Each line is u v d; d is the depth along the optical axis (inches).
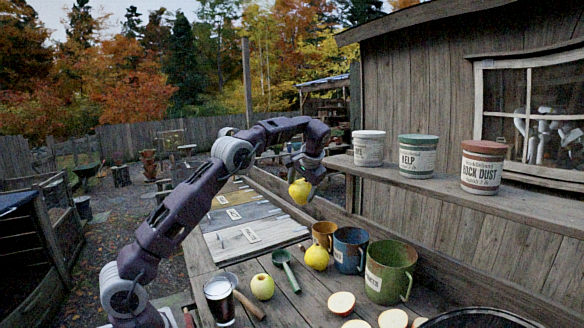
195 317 58.78
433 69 47.64
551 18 25.48
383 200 67.52
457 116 44.80
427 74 49.31
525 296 14.21
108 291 11.71
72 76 1088.13
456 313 14.18
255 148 17.95
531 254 31.39
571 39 24.41
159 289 69.69
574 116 24.73
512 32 30.00
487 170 14.85
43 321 44.67
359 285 27.31
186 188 15.83
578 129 46.47
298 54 828.38
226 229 42.88
